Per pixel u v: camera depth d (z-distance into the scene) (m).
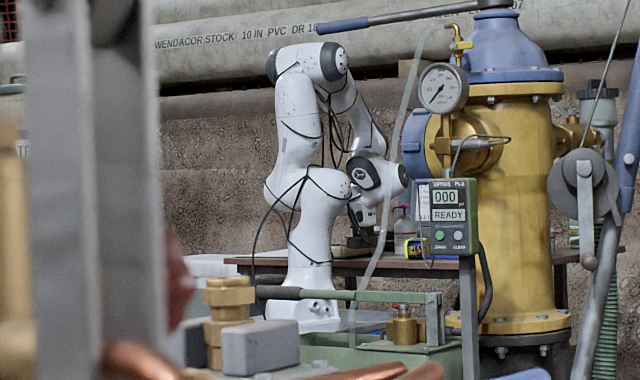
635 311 4.450
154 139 0.336
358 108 3.729
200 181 5.775
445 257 3.766
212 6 6.770
